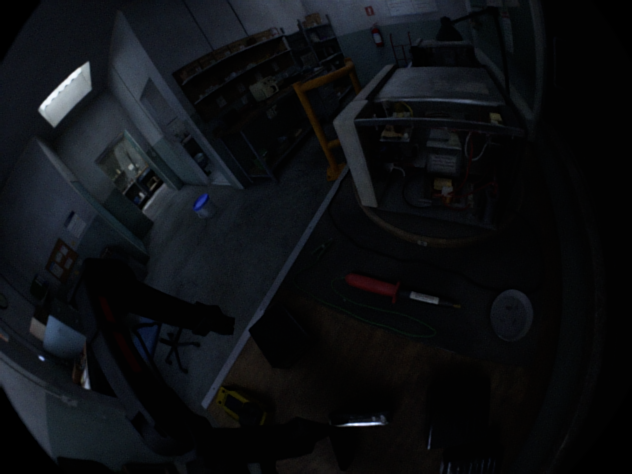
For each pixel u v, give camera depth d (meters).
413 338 0.352
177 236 2.962
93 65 1.164
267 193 2.583
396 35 2.649
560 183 0.292
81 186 2.210
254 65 2.253
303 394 0.355
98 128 2.387
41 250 1.166
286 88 2.525
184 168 3.562
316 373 0.380
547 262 0.284
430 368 0.302
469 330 0.308
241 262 1.997
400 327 0.377
